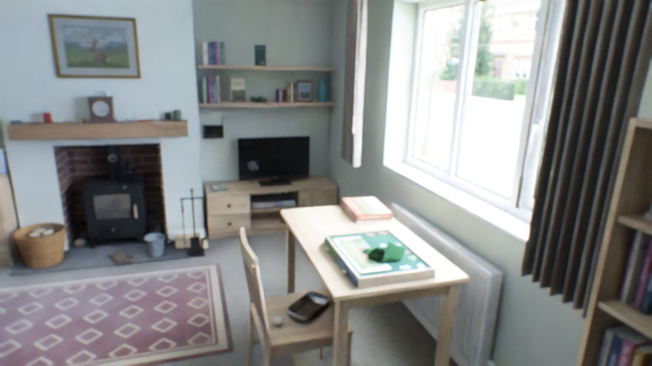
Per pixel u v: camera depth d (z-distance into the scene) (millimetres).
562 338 1782
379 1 3243
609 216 1216
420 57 3109
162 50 3597
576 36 1331
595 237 1330
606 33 1244
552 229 1467
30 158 3526
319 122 4548
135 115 3671
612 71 1233
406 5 3041
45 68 3386
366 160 3665
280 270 3565
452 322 2074
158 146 3798
